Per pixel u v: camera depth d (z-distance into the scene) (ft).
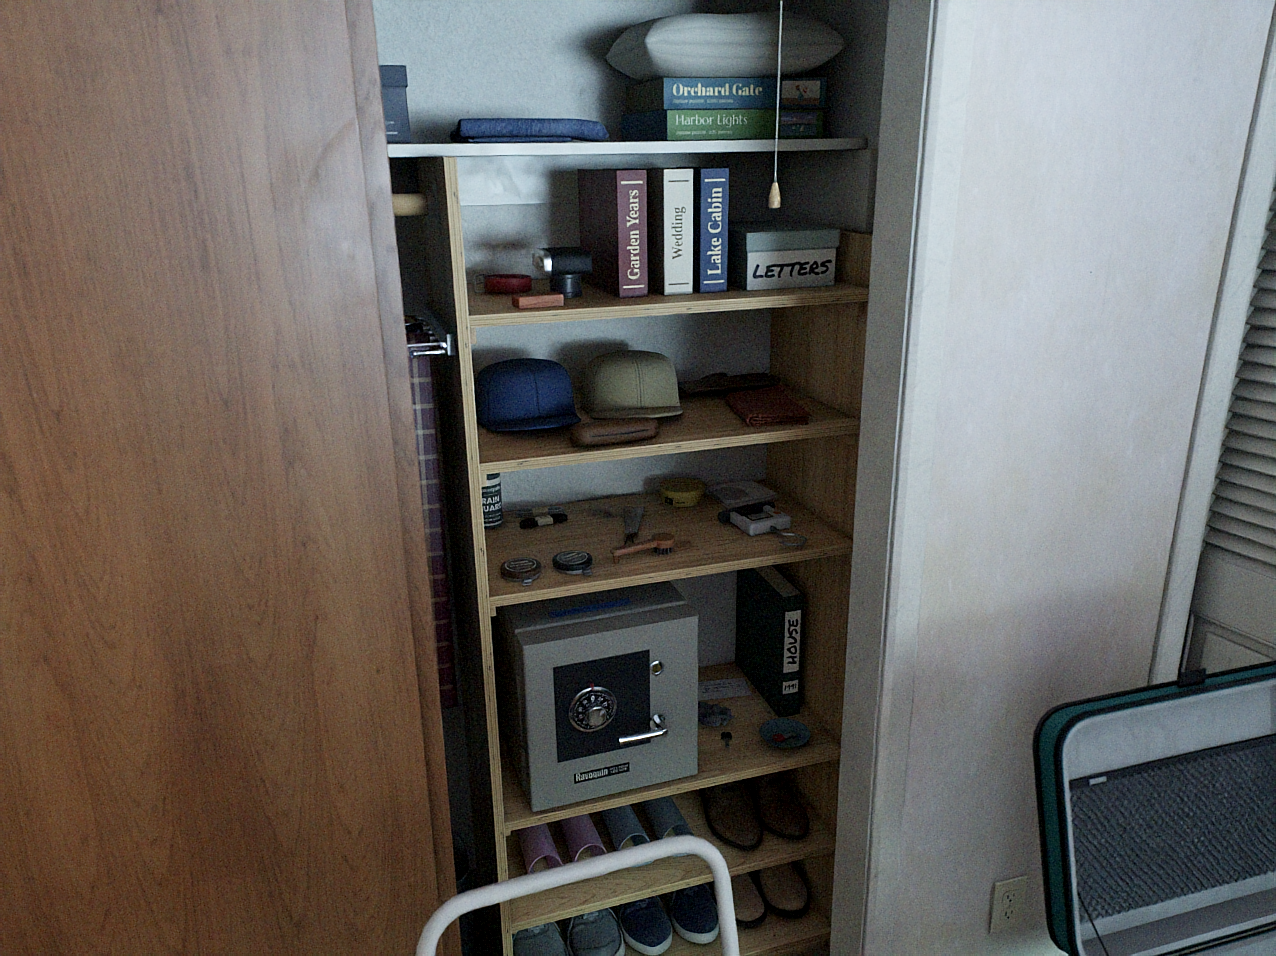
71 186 3.346
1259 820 4.681
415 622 4.381
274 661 4.081
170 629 3.906
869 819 5.374
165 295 3.533
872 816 5.360
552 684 5.615
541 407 5.627
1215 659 5.633
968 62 4.130
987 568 5.089
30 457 3.562
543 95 5.930
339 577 4.055
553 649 5.547
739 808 6.810
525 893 3.879
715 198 5.303
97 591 3.776
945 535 4.936
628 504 6.690
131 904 4.218
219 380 3.676
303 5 3.392
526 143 4.979
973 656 5.248
